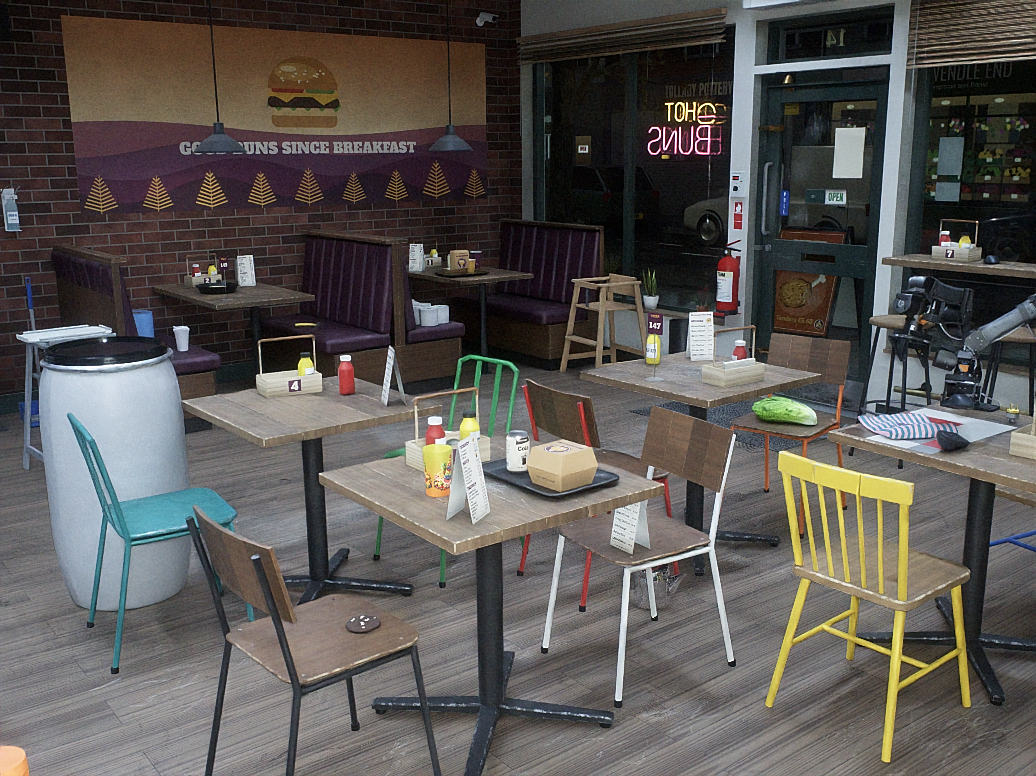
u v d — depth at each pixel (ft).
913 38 18.854
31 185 21.678
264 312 25.363
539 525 8.519
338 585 12.938
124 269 23.140
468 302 27.977
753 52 21.931
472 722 10.063
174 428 12.557
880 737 9.753
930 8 18.574
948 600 12.388
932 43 18.583
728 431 10.532
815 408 22.102
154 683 10.850
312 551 12.840
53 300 22.342
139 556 12.391
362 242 23.467
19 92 21.235
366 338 22.547
